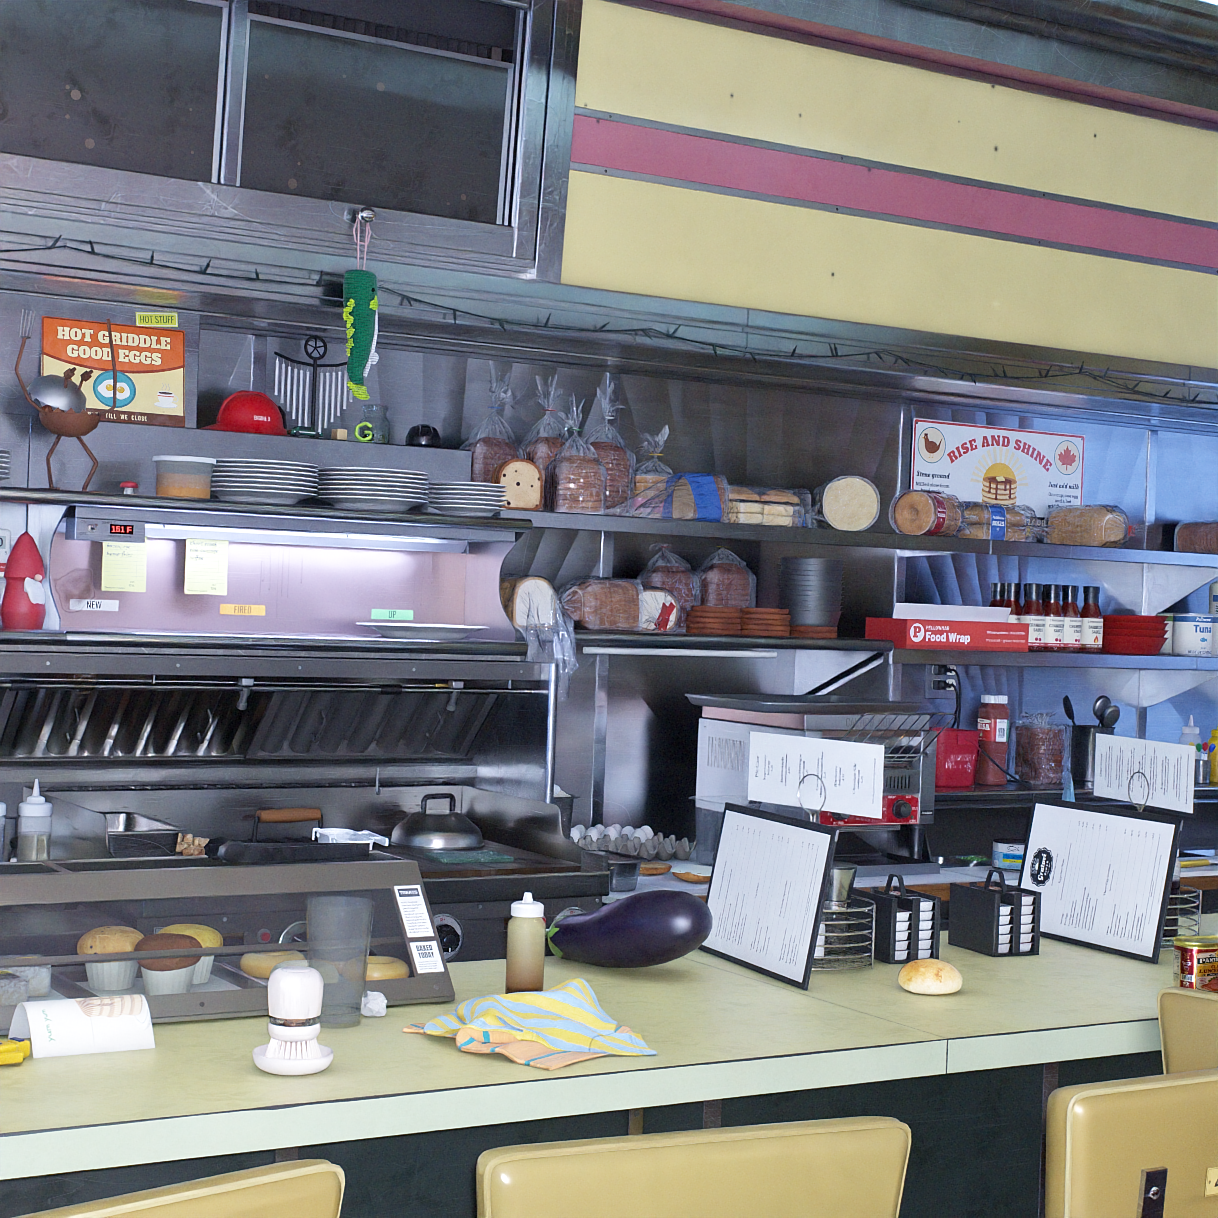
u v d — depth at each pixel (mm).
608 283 4293
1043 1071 3014
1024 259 4867
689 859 4646
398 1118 2207
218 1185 1686
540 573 4740
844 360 4606
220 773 4112
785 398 5088
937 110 4687
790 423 5098
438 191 4058
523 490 4377
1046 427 5537
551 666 4158
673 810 4945
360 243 3932
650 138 4308
